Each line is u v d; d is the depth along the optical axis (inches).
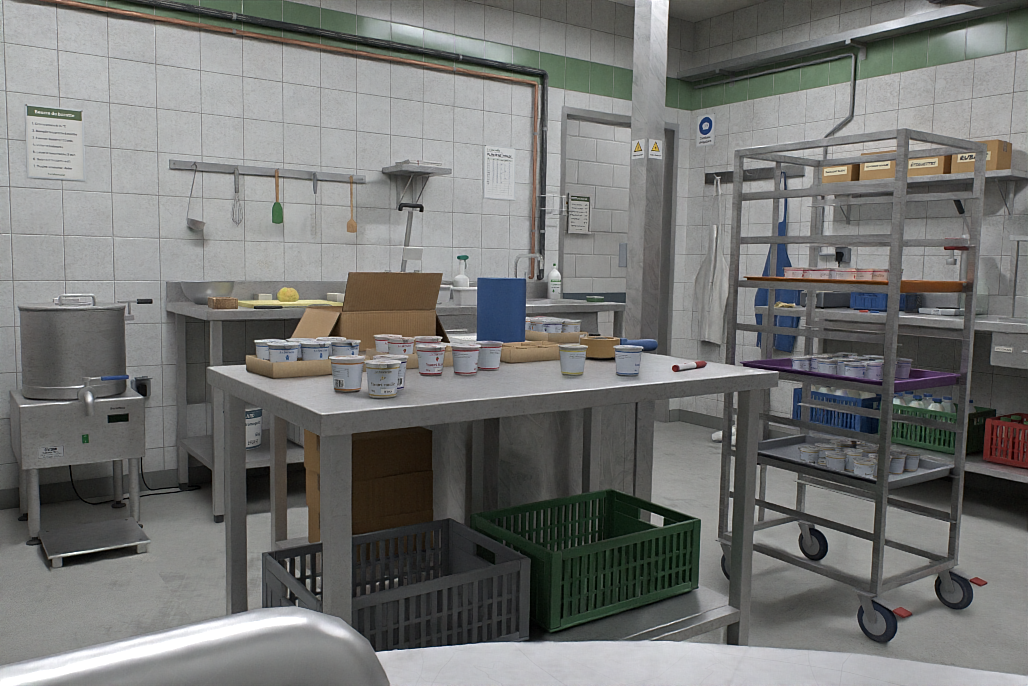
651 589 84.21
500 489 99.03
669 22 223.62
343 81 173.02
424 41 182.72
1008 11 162.90
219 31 158.15
